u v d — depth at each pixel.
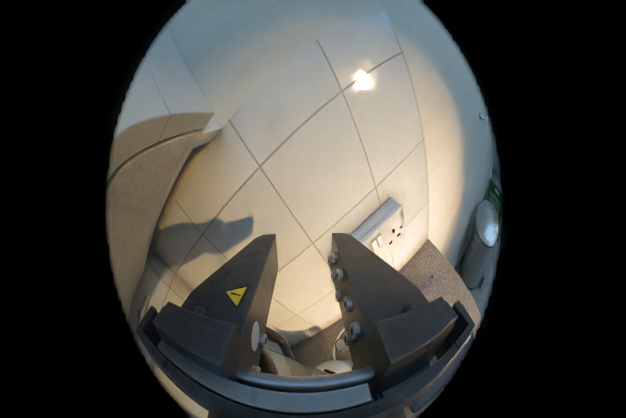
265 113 0.170
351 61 0.159
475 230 0.425
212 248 0.230
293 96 0.168
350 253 0.082
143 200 0.065
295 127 0.184
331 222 0.256
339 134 0.198
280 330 0.380
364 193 0.246
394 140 0.216
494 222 0.247
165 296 0.187
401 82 0.177
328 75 0.164
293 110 0.175
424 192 0.281
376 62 0.162
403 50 0.158
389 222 0.237
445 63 0.159
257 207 0.218
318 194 0.229
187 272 0.240
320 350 0.386
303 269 0.289
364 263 0.072
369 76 0.170
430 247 0.346
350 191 0.238
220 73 0.141
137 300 0.109
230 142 0.174
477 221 0.406
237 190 0.201
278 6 0.117
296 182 0.215
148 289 0.151
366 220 0.266
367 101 0.185
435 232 0.382
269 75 0.158
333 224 0.258
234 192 0.201
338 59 0.156
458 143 0.259
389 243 0.265
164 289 0.193
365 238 0.243
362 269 0.068
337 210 0.248
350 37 0.144
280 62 0.153
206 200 0.196
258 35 0.132
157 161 0.062
